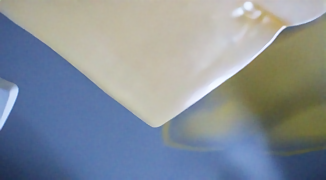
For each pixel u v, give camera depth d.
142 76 0.128
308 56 0.163
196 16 0.119
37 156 0.174
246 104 0.173
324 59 0.165
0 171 0.175
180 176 0.194
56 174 0.181
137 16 0.116
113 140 0.175
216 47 0.127
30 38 0.141
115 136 0.173
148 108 0.137
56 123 0.165
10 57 0.144
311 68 0.166
